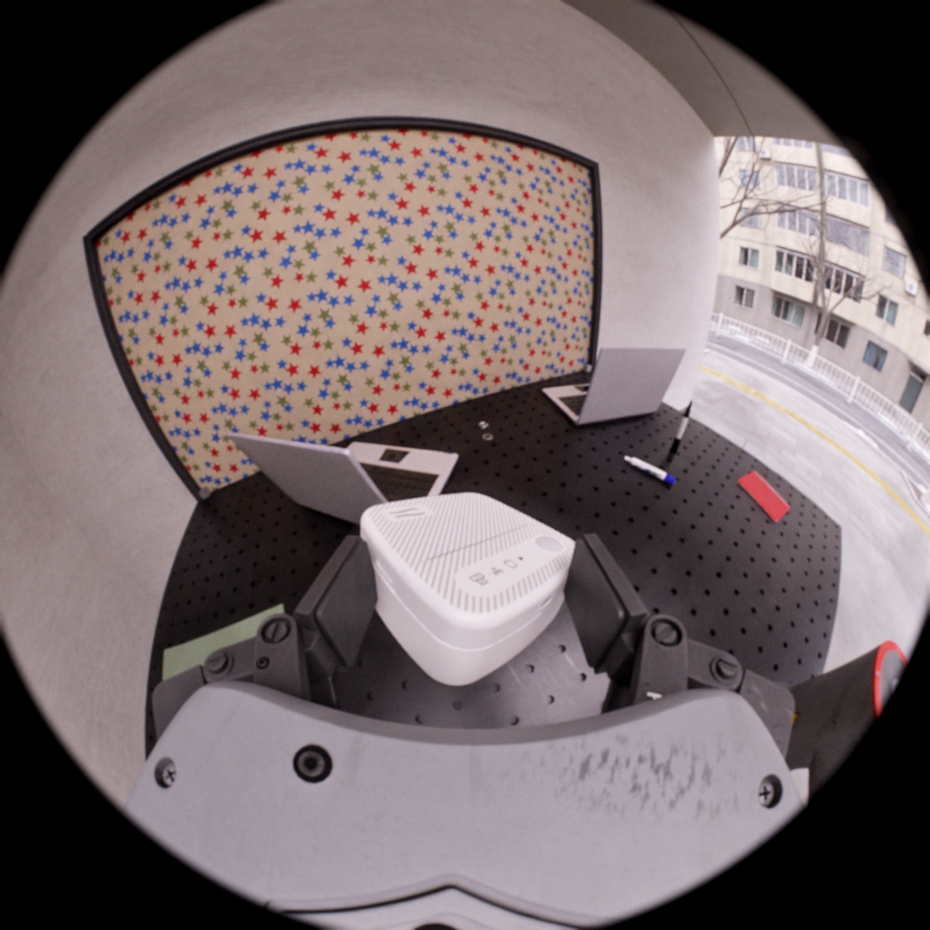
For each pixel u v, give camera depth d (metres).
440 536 0.101
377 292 0.570
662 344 1.372
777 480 0.383
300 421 0.658
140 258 0.198
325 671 0.051
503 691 0.235
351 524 0.481
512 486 0.526
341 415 0.708
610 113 0.389
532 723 0.195
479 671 0.068
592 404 0.613
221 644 0.255
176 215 0.201
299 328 0.531
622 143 0.504
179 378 0.417
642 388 0.597
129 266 0.186
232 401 0.531
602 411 0.641
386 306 0.601
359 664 0.273
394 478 0.560
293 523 0.490
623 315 1.086
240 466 0.626
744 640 0.178
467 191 0.486
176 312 0.335
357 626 0.072
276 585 0.367
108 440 0.371
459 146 0.390
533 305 0.771
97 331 0.221
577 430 0.663
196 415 0.487
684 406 2.103
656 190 0.697
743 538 0.310
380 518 0.105
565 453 0.591
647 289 1.056
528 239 0.629
